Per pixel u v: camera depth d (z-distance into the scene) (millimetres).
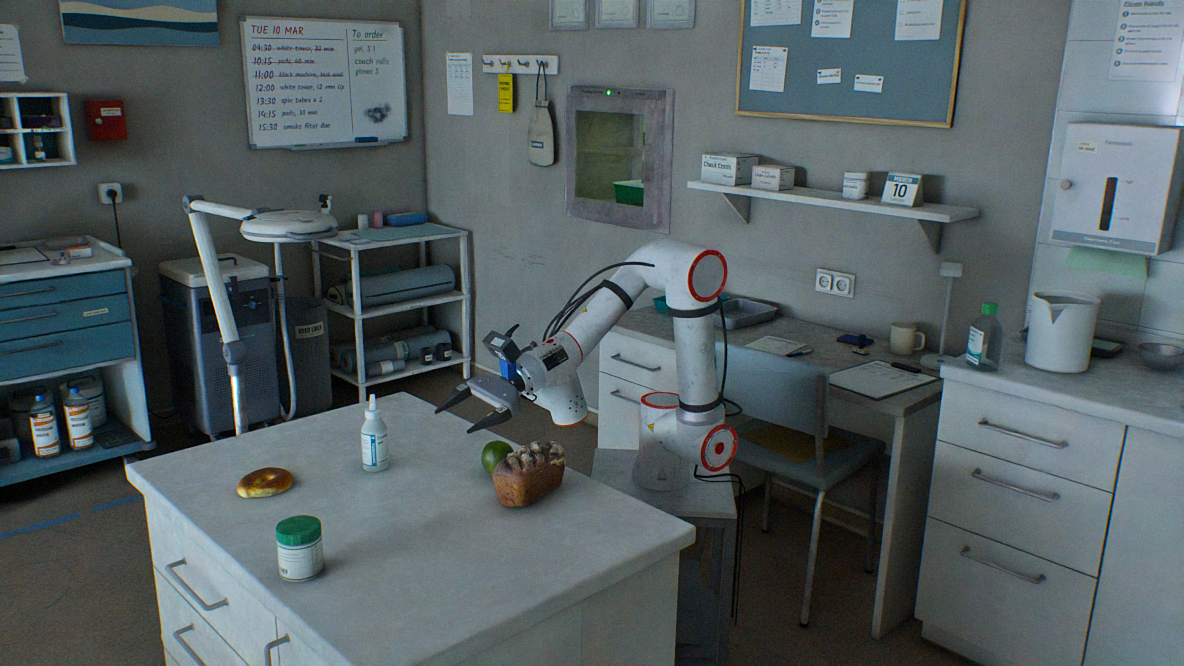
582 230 4188
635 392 3329
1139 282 2577
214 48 4104
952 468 2530
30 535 3304
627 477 2376
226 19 4113
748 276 3561
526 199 4432
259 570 1586
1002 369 2434
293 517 1585
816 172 3263
